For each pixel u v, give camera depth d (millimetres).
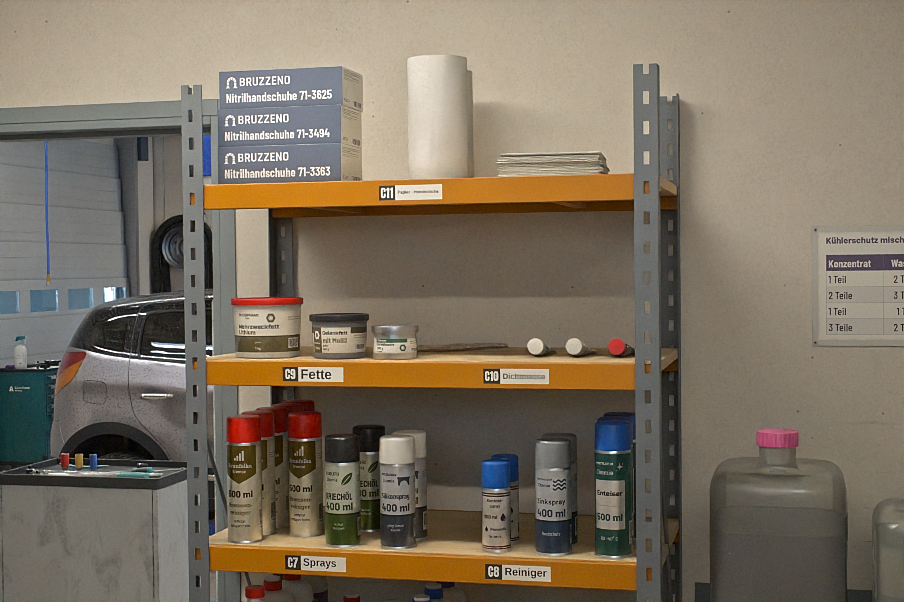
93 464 5553
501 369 2332
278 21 2898
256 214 2923
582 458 2766
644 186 2264
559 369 2308
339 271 2881
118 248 13539
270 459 2573
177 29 2955
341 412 2889
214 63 2936
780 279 2660
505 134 2785
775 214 2658
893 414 2616
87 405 8146
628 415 2468
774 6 2647
